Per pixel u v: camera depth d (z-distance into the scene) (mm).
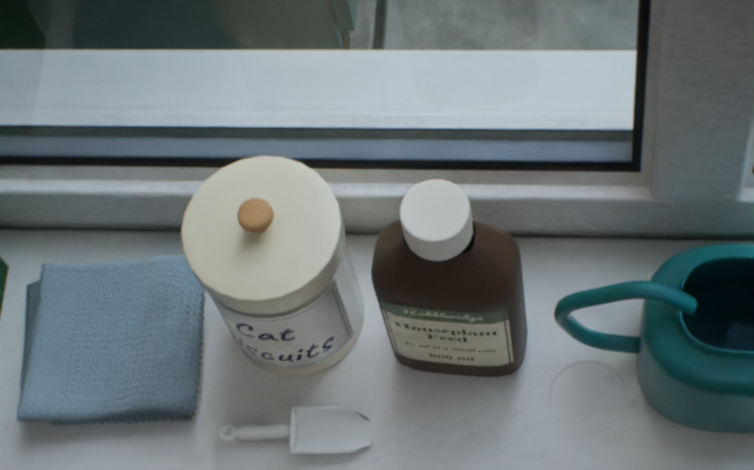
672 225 1178
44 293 1209
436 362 1152
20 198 1210
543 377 1167
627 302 1180
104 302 1202
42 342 1195
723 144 1061
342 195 1172
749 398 1070
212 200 1074
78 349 1191
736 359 1056
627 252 1194
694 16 925
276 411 1180
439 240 976
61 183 1200
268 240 1058
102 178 1197
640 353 1115
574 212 1169
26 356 1207
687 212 1156
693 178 1108
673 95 1007
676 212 1158
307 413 1167
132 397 1167
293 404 1181
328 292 1086
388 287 1046
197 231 1068
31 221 1247
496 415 1161
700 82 991
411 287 1038
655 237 1203
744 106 1014
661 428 1145
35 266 1243
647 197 1145
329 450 1150
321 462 1163
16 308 1232
